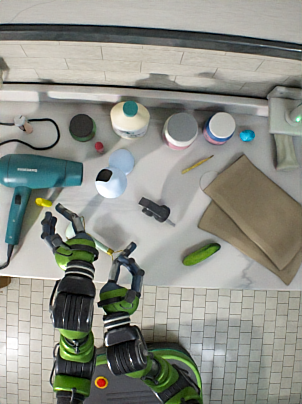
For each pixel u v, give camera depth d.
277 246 1.251
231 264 1.253
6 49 0.917
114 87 1.156
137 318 2.087
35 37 0.836
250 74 1.011
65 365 1.214
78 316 0.947
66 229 1.217
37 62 1.000
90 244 1.033
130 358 1.054
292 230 1.255
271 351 2.111
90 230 1.239
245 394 2.098
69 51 0.929
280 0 0.672
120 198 1.245
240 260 1.255
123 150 1.186
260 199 1.254
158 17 0.774
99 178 1.159
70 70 1.052
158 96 1.159
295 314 2.123
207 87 1.133
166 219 1.212
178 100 1.172
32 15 0.774
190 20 0.778
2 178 1.160
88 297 0.979
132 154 1.251
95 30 0.814
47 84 1.168
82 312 0.949
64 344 1.139
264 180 1.251
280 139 1.231
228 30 0.808
